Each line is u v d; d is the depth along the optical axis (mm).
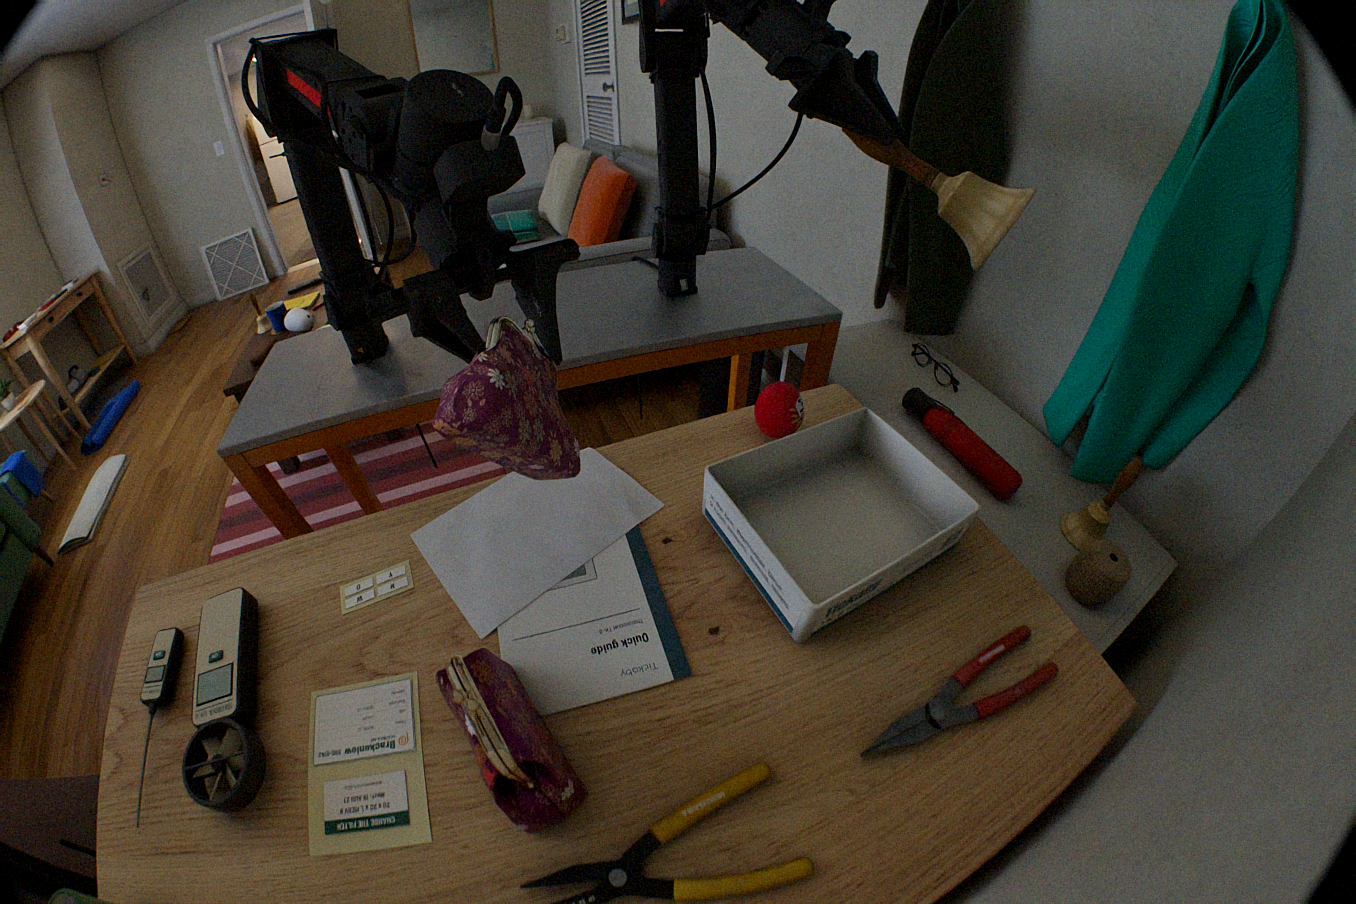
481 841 259
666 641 367
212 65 2022
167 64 1816
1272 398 359
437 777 288
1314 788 53
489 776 225
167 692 293
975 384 859
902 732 297
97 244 1882
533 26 2886
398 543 438
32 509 1422
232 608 344
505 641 366
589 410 1808
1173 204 325
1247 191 275
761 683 342
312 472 1586
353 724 309
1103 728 281
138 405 2045
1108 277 560
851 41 829
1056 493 649
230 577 400
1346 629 91
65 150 1384
